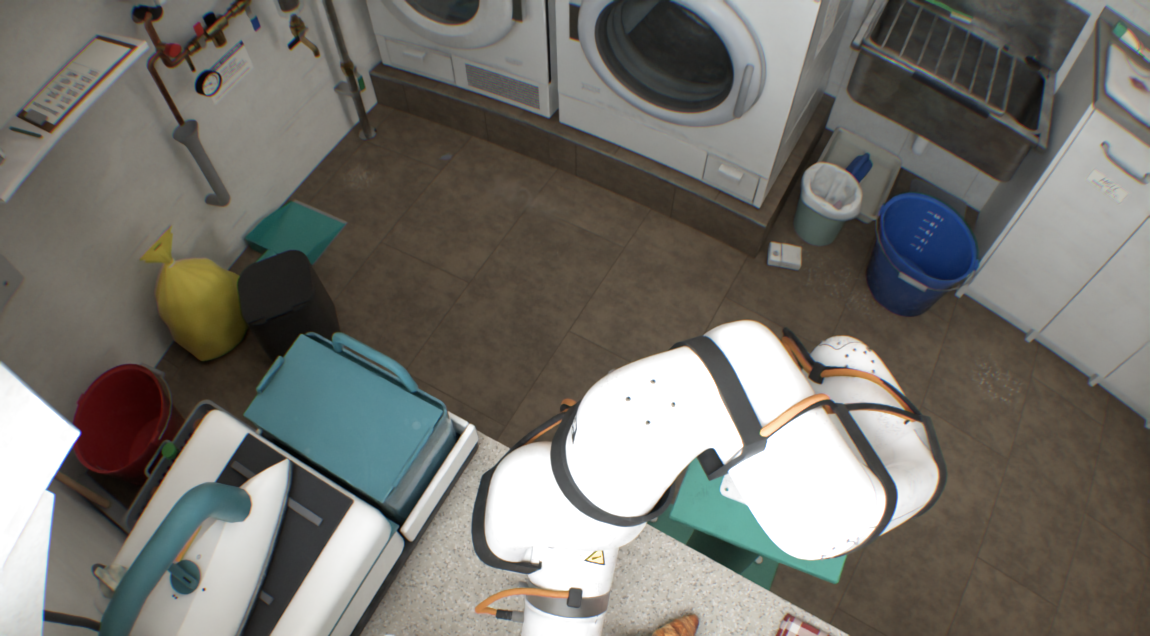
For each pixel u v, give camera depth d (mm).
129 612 554
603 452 478
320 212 2102
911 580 1726
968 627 1682
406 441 760
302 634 690
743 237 1958
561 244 2037
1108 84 1094
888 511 494
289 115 1914
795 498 470
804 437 473
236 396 1925
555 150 2047
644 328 1949
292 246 2067
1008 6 1373
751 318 1953
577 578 679
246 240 2063
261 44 1639
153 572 566
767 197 1901
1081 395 1869
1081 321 1687
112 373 1691
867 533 492
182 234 1797
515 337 1950
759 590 838
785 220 2054
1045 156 1438
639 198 2053
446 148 2165
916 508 569
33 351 1492
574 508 560
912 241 1945
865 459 499
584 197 2087
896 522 541
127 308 1743
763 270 2000
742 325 505
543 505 577
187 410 1918
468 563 856
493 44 1795
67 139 1271
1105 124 1161
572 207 2077
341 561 709
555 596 677
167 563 577
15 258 1308
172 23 1339
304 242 2069
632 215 2064
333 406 774
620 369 494
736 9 1332
